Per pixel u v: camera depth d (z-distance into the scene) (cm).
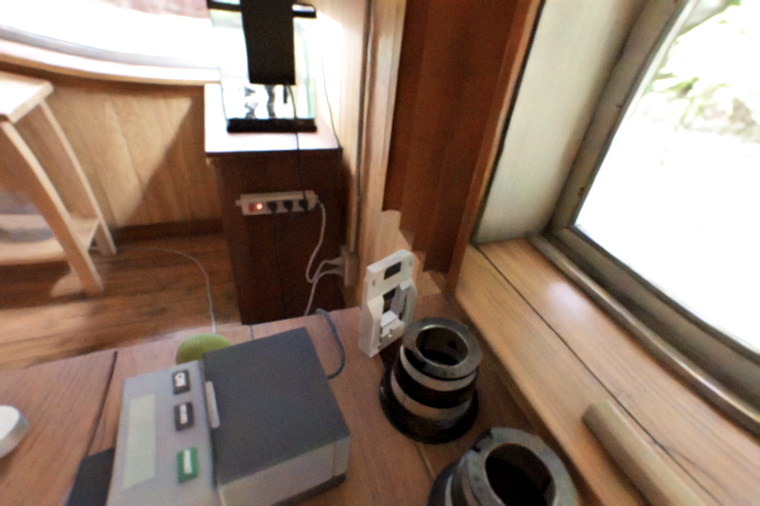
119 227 179.3
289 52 99.9
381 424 43.2
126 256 175.1
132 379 35.2
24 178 123.9
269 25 95.1
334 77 123.9
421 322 43.6
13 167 121.8
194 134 167.4
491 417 45.3
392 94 82.5
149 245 183.1
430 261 52.7
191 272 171.0
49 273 162.0
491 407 46.4
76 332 139.8
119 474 29.1
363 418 43.6
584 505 38.7
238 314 154.0
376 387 46.9
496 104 36.3
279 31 96.5
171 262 175.0
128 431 31.4
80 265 144.4
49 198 128.6
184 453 30.1
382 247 101.6
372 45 89.7
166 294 158.8
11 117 114.6
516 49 33.4
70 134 153.8
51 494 36.0
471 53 37.9
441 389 39.0
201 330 145.7
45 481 36.7
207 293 161.7
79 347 134.9
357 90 104.1
